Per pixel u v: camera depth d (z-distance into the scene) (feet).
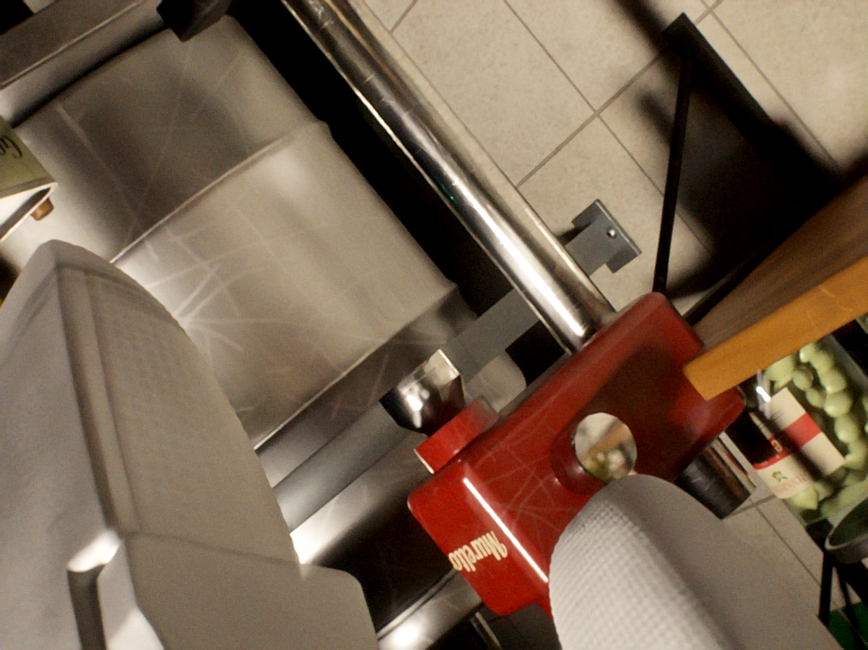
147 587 0.283
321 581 0.308
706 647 0.566
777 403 3.100
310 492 3.747
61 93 3.795
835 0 3.390
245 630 0.288
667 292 4.236
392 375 3.855
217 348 3.763
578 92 4.056
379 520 3.776
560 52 4.022
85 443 0.308
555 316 3.019
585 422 2.758
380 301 3.924
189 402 0.336
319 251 3.893
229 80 3.986
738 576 0.588
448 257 4.805
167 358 0.343
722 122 3.786
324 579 0.309
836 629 4.520
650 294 3.006
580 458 2.733
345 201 4.031
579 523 0.624
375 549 3.818
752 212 3.877
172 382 0.337
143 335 0.345
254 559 0.302
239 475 0.328
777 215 3.828
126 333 0.342
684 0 3.664
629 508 0.607
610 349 2.924
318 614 0.301
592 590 0.604
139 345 0.340
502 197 3.015
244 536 0.314
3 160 2.569
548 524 2.772
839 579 4.396
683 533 0.596
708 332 3.128
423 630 4.041
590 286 3.031
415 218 4.811
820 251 2.974
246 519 0.318
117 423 0.316
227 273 3.790
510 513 2.753
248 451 0.340
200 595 0.289
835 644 0.583
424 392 2.828
